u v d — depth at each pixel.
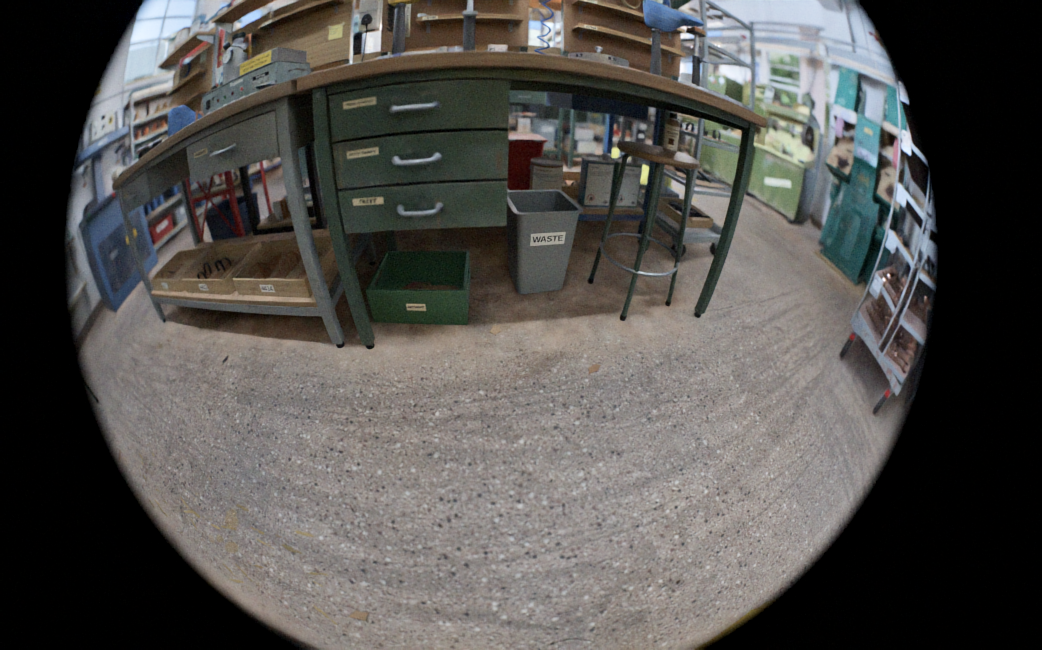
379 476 0.568
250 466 0.460
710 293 1.035
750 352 0.883
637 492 0.526
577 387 0.853
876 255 0.969
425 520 0.481
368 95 0.592
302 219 0.707
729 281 1.337
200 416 0.510
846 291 1.129
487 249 1.592
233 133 0.545
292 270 0.989
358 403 0.760
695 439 0.627
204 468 0.358
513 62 0.570
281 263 1.020
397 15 0.616
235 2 0.518
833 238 1.454
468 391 0.841
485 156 0.704
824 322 0.922
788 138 2.294
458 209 0.761
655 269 1.445
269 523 0.333
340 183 0.684
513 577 0.357
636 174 1.516
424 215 0.713
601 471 0.599
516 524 0.486
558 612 0.259
